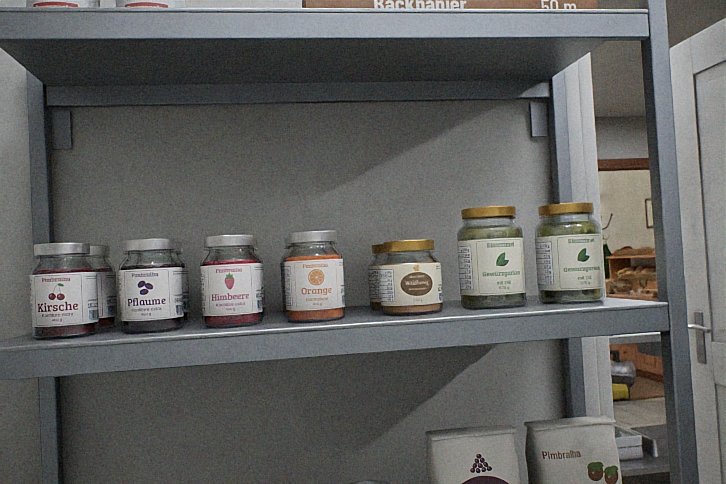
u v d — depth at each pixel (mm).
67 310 773
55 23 736
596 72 4379
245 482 1058
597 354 1152
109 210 1044
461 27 805
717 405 2261
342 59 961
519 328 801
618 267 8043
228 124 1076
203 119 1070
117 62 920
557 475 890
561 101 1127
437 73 1060
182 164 1063
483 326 795
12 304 1018
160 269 793
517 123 1148
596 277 889
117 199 1046
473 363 1121
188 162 1064
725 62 2143
